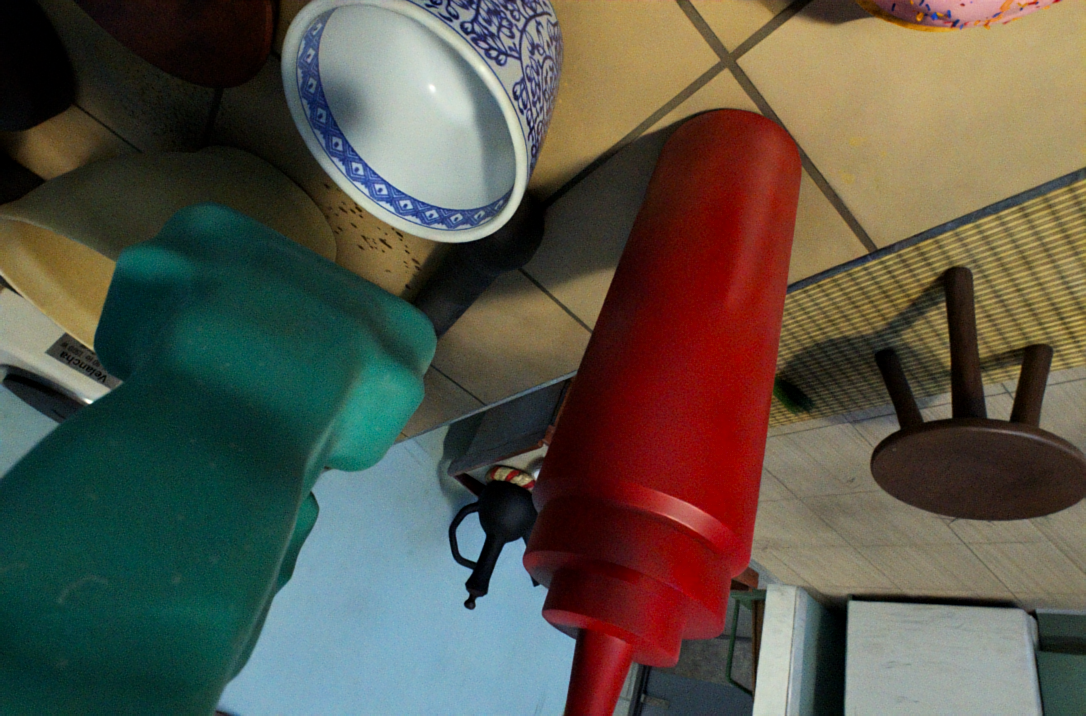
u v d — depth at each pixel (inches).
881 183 8.17
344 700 48.12
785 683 84.49
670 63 7.89
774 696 84.56
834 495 67.85
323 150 7.88
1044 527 58.81
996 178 7.59
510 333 14.34
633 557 4.47
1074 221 34.53
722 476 4.90
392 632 52.02
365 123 8.39
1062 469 32.93
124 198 9.61
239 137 12.13
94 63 11.90
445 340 15.69
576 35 8.03
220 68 9.50
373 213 8.37
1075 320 39.53
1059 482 33.88
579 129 9.17
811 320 47.75
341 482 52.90
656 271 6.28
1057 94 6.65
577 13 7.80
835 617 97.02
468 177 8.82
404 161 8.77
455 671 54.58
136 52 9.55
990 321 41.91
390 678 50.83
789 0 6.84
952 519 63.30
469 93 9.05
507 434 49.35
